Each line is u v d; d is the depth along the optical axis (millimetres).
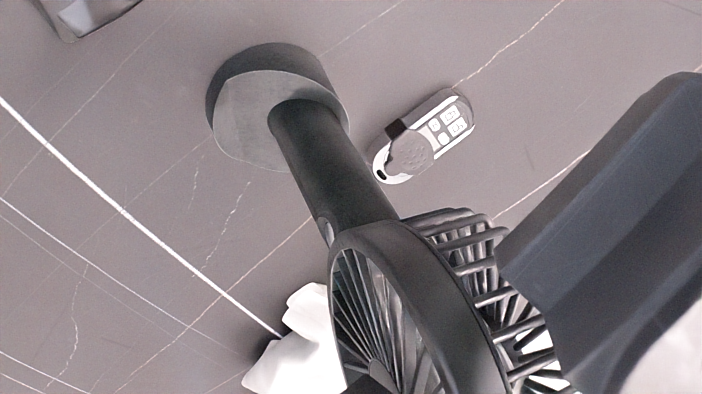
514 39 297
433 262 122
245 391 439
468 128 315
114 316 320
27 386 331
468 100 316
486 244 146
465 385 103
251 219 312
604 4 304
